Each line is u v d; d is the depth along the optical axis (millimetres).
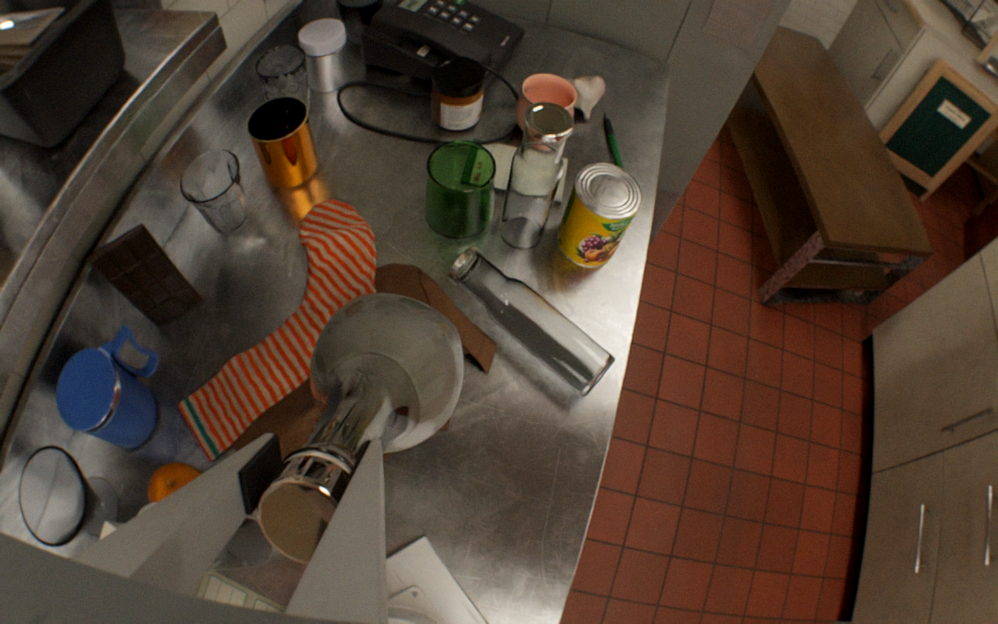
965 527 850
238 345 530
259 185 626
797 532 1352
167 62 359
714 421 1498
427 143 682
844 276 1617
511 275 606
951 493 953
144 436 455
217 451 469
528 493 500
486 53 697
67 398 374
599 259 610
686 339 1612
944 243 2054
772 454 1465
